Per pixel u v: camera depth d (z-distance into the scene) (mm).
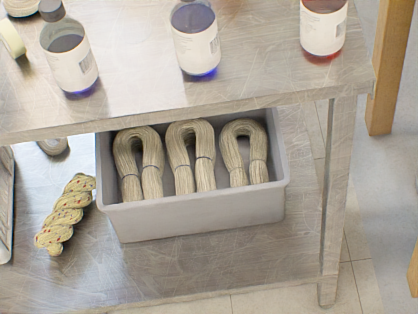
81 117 1048
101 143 1677
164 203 1571
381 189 1965
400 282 1828
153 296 1654
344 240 1899
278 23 1103
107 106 1054
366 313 1796
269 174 1782
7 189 1795
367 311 1798
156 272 1683
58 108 1060
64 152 1876
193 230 1707
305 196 1747
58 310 1658
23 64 1109
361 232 1906
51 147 1859
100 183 1605
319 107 2118
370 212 1933
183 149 1751
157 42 1106
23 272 1715
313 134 2073
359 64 1050
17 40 1079
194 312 1838
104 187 1632
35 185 1833
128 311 1856
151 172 1720
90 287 1680
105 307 1655
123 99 1058
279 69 1059
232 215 1668
